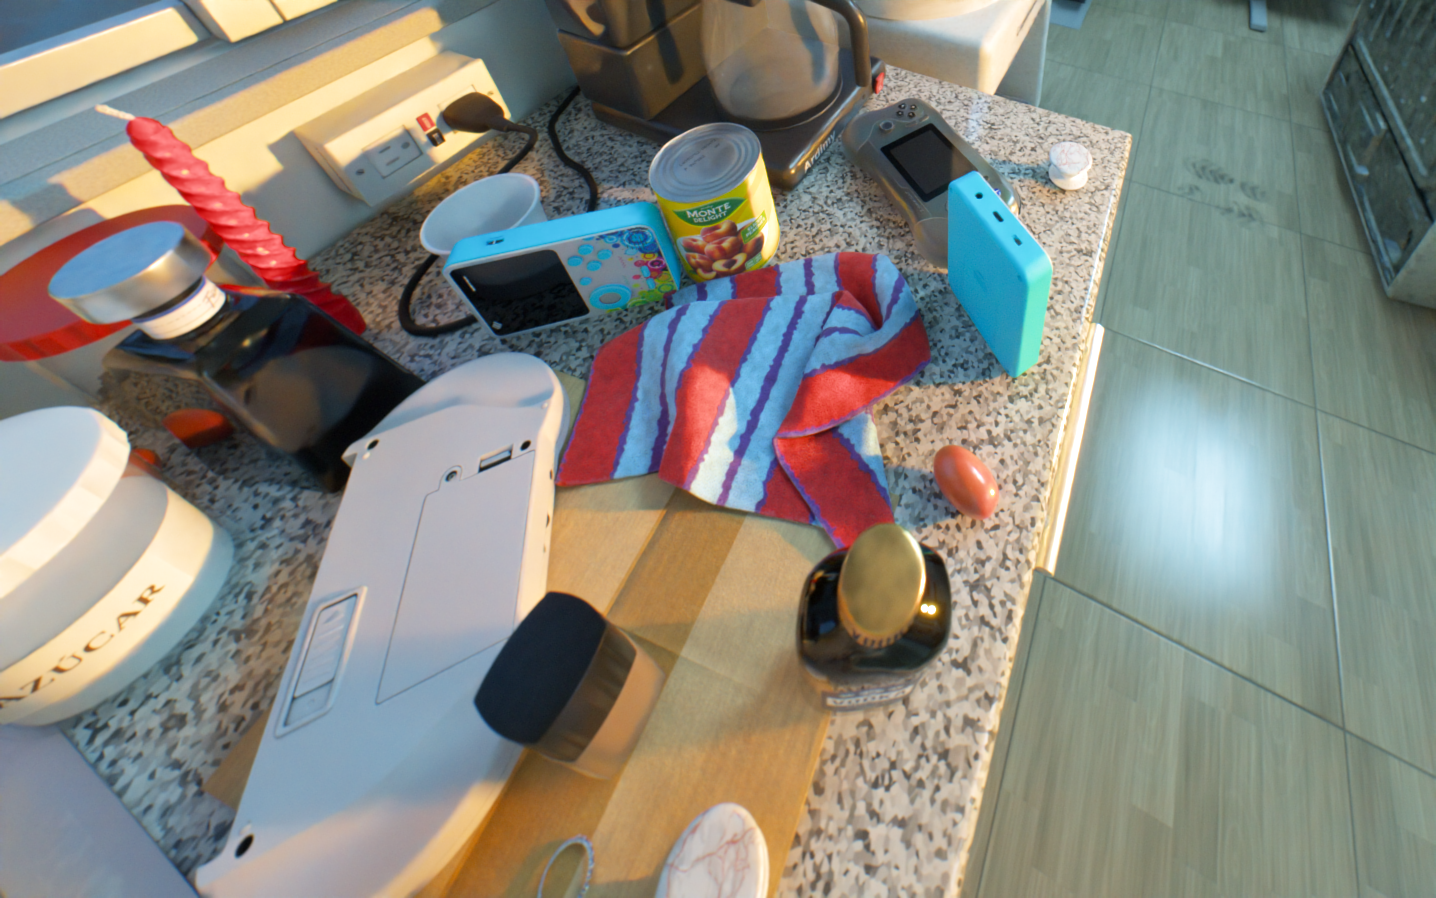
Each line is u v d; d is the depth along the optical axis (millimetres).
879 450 366
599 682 234
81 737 269
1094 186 552
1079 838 775
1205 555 1016
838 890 242
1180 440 1160
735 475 353
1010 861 759
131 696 279
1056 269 480
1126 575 992
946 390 402
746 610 307
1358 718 868
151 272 272
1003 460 369
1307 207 1642
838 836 253
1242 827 786
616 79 534
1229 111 1962
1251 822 789
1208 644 927
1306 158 1796
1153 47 2250
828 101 583
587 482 347
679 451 348
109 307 266
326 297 396
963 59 680
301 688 261
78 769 260
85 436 265
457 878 240
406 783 243
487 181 453
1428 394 1245
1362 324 1367
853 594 213
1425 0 1450
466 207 448
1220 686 890
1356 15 1809
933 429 382
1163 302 1397
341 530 306
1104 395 1223
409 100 481
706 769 264
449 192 524
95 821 249
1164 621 947
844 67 633
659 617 303
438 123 505
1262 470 1122
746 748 269
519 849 246
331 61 448
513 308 407
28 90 383
